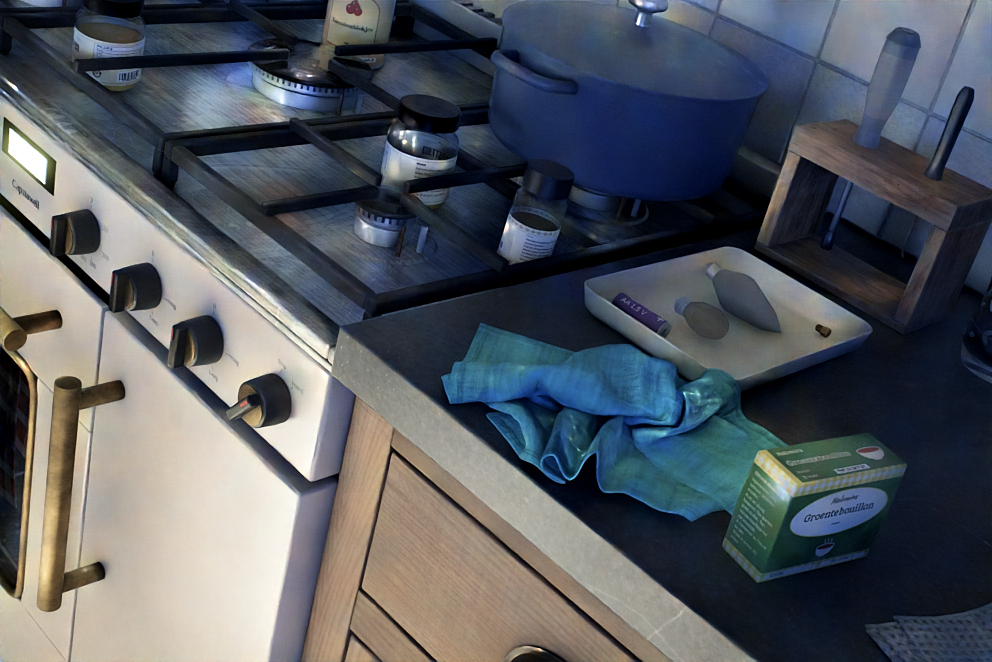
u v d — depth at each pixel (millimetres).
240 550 1056
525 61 1180
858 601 770
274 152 1240
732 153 1227
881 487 775
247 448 1021
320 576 1036
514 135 1211
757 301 1038
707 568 765
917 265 1087
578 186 1282
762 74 1253
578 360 860
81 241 1128
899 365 1057
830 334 1073
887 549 824
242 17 1464
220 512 1067
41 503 1309
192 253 1040
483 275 1025
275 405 970
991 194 1100
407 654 974
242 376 1021
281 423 995
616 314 983
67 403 1103
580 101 1154
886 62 1102
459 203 1235
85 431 1212
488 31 1571
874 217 1287
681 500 809
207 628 1118
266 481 1010
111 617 1245
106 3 1226
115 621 1241
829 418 954
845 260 1203
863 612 762
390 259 1098
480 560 895
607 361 876
